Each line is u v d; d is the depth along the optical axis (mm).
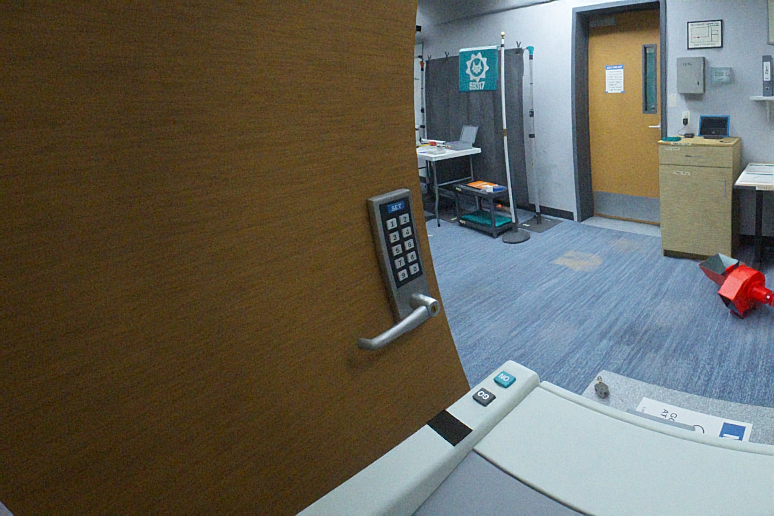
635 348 1460
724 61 2746
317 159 265
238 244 140
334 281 257
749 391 1164
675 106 2873
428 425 186
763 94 2412
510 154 2920
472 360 1191
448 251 2264
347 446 167
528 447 207
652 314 1765
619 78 3264
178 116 90
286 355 153
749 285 1732
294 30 232
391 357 307
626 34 3233
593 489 174
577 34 3194
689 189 2439
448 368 410
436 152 2726
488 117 3245
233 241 135
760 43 2656
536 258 2366
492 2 3539
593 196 3392
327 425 158
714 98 2777
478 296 1744
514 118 3124
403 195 383
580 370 1267
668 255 2551
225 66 145
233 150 153
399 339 333
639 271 2282
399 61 404
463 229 2739
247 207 161
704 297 1951
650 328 1632
